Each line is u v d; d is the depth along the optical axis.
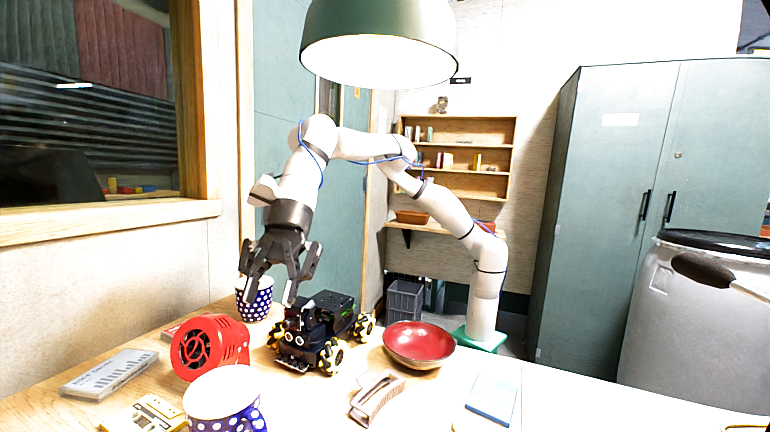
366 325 0.660
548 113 1.962
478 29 2.033
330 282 1.587
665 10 1.712
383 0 0.190
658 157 1.456
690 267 0.295
